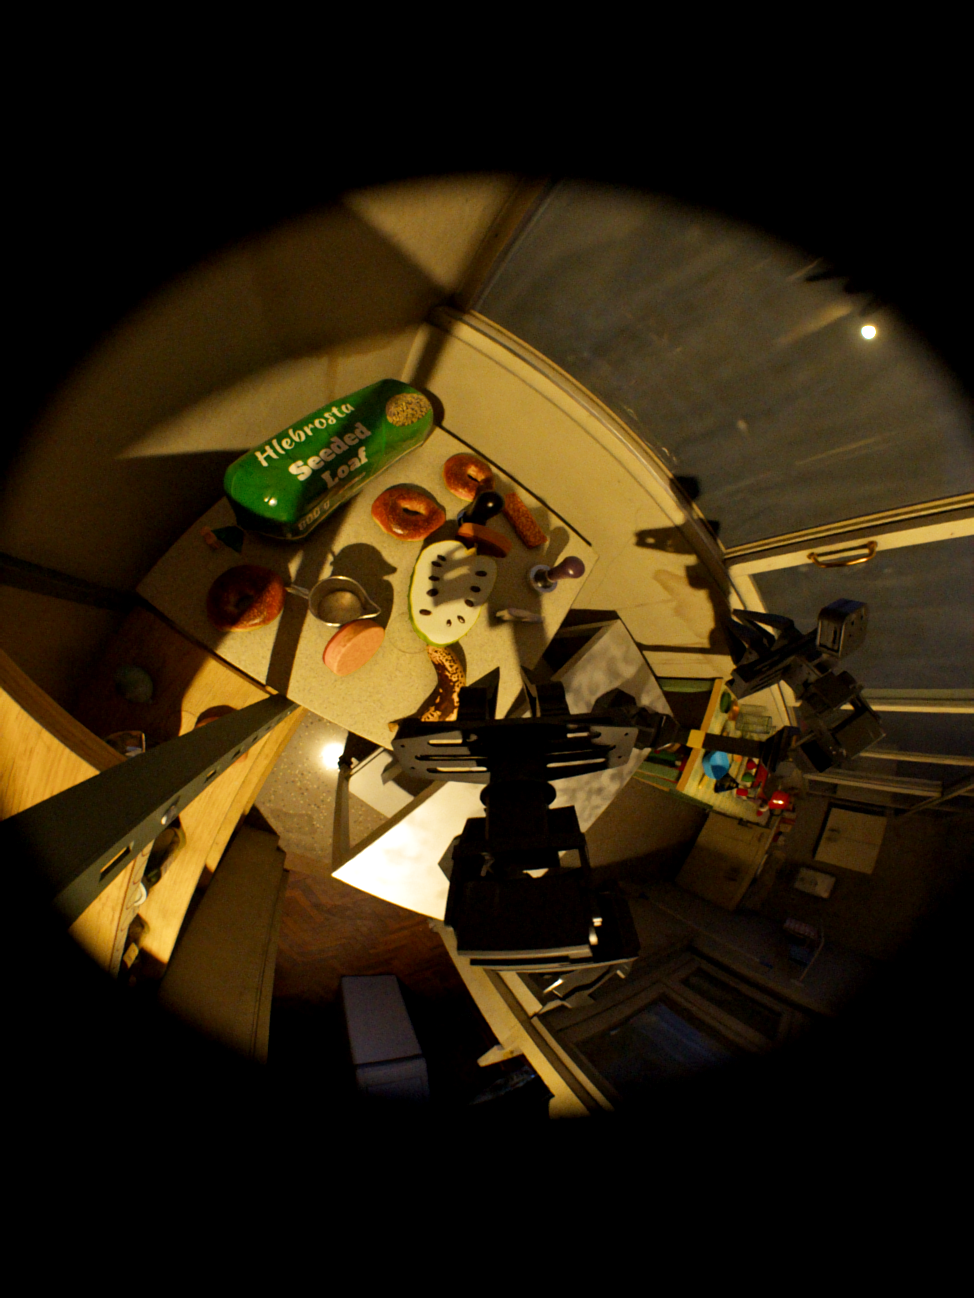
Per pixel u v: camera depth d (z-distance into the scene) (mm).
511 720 174
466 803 528
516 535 469
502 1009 423
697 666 872
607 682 736
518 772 140
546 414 365
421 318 233
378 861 426
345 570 338
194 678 266
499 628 442
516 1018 374
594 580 746
